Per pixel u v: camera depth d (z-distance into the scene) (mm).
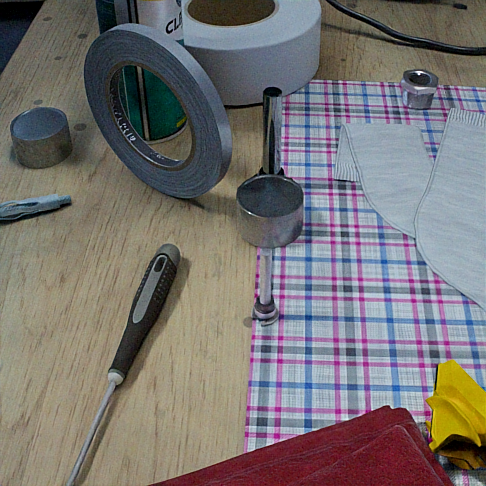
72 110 609
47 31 713
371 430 374
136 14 492
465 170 534
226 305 452
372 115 593
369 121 587
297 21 597
